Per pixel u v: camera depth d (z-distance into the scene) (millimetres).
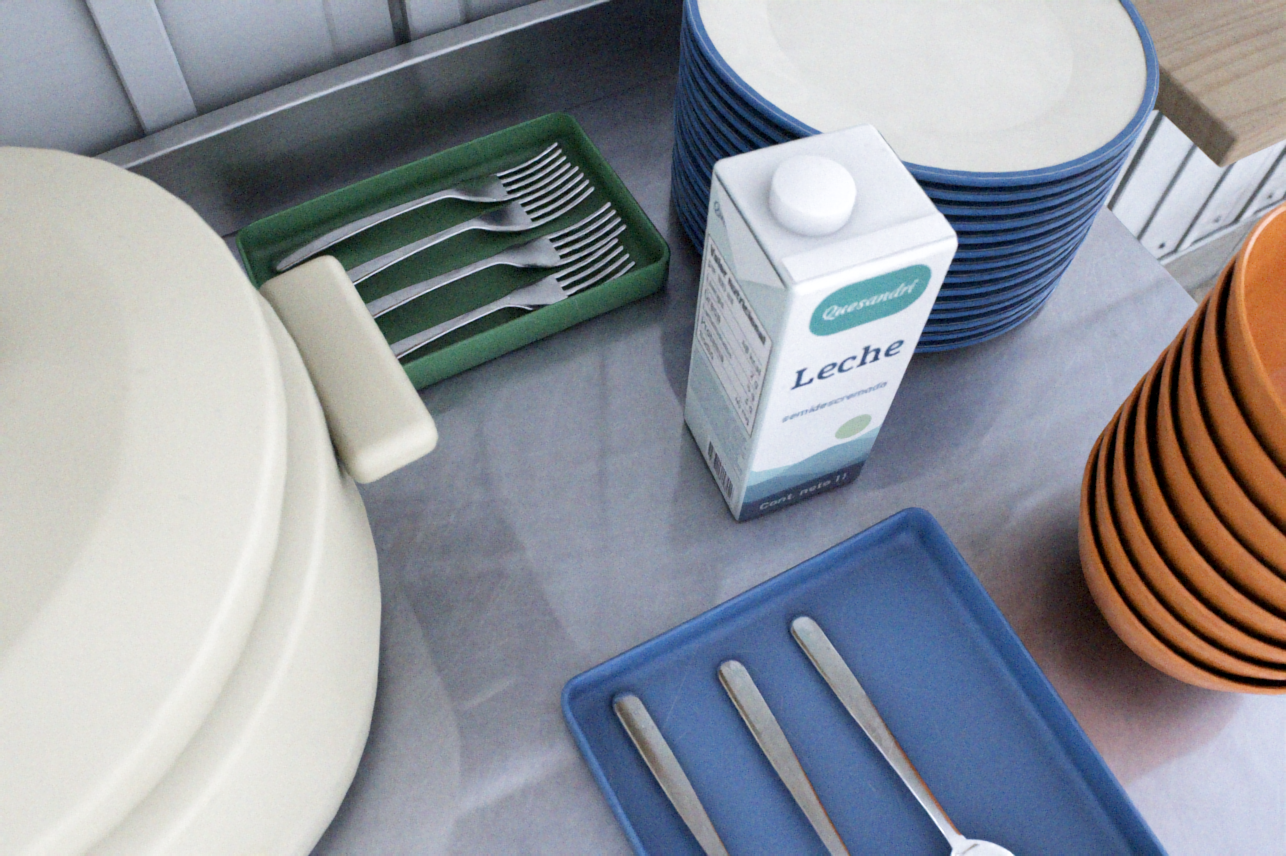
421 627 489
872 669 480
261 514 282
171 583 264
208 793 279
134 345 294
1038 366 575
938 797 449
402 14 589
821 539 517
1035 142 467
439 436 542
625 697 466
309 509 323
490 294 587
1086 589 505
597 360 569
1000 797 449
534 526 517
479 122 641
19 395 282
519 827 442
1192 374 368
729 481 506
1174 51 670
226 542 274
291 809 339
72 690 246
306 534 318
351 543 362
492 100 631
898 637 488
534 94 645
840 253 366
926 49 506
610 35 634
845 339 401
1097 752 435
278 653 299
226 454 286
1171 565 402
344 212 609
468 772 454
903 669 480
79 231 318
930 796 437
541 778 454
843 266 363
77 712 244
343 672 353
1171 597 402
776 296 374
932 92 489
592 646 486
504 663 481
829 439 475
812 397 432
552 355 570
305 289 392
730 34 496
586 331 579
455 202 623
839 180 370
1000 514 526
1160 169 1297
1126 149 472
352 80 569
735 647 484
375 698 470
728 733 463
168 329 302
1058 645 490
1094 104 484
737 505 507
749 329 412
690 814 435
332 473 346
